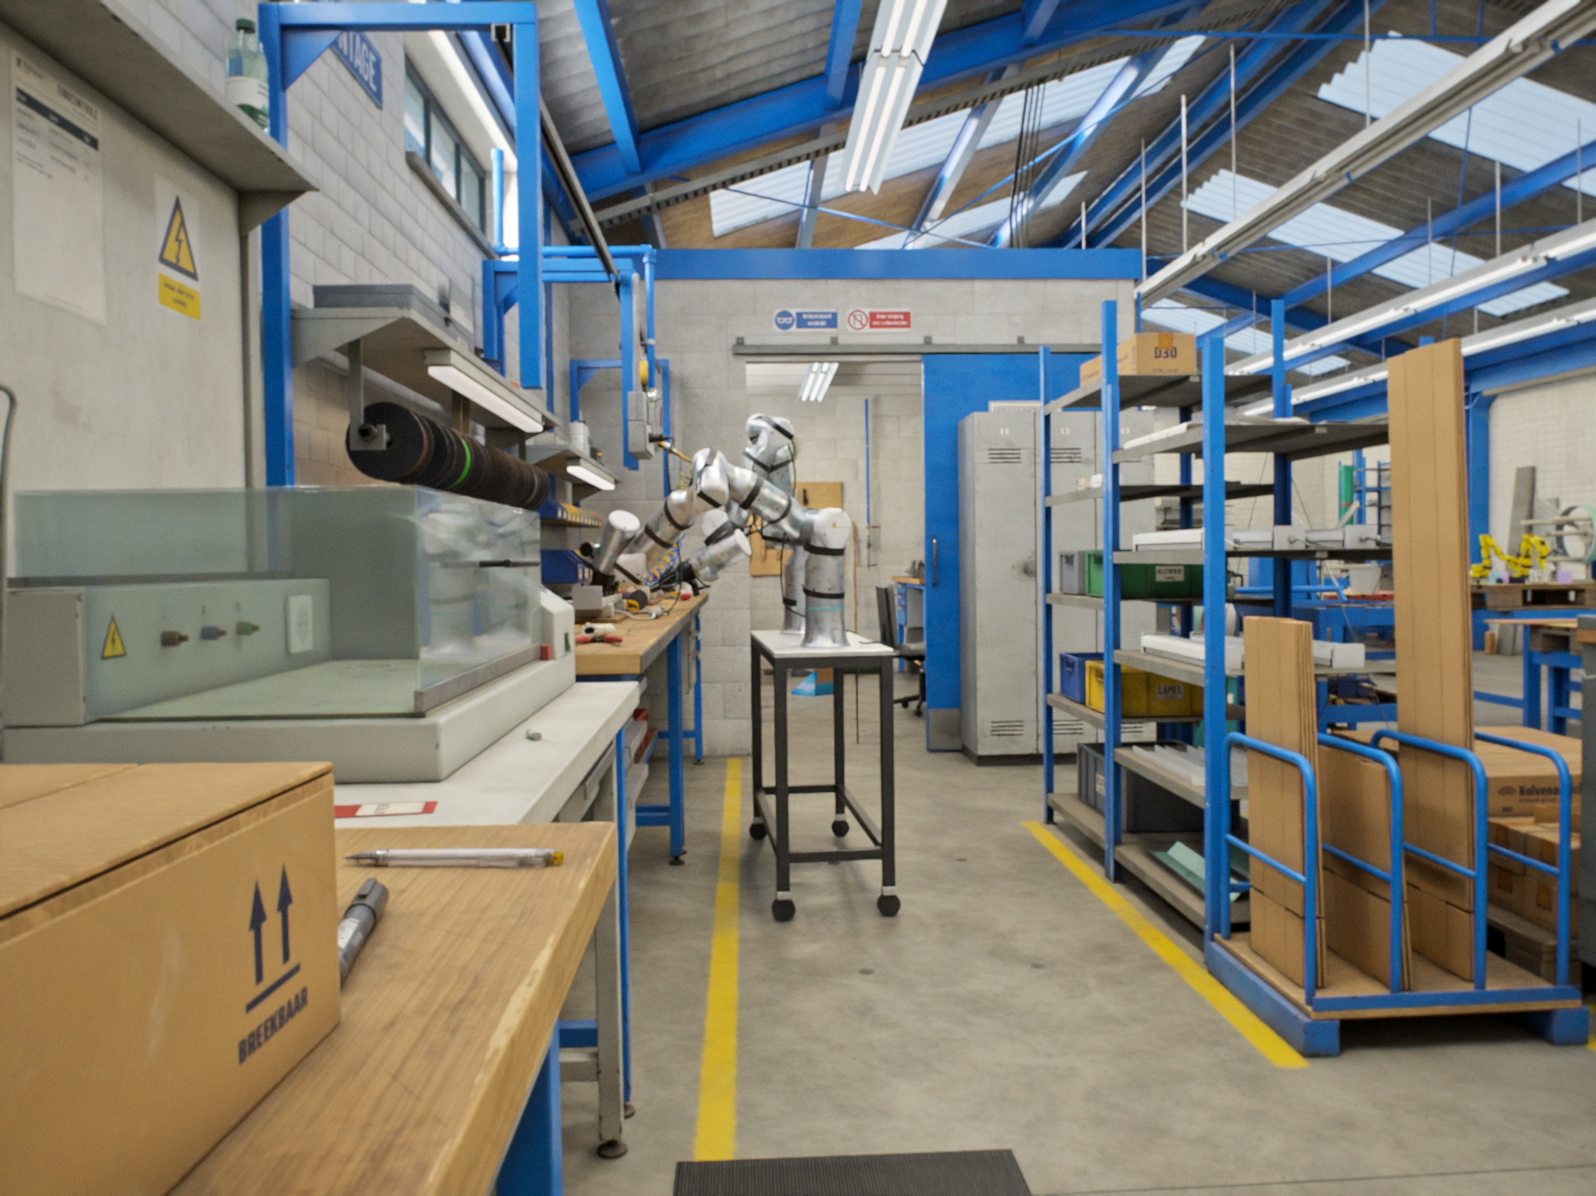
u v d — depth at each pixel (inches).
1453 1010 98.16
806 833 181.77
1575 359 425.94
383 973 21.56
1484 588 263.79
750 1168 81.14
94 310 61.73
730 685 254.93
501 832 32.85
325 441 103.23
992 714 236.32
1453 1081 92.65
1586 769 103.40
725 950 127.59
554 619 75.14
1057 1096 91.69
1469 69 184.25
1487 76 186.68
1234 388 165.17
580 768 54.89
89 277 61.26
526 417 136.95
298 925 17.63
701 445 253.13
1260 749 107.58
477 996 20.37
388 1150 14.99
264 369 86.27
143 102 64.02
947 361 252.91
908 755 252.29
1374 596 396.31
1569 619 251.01
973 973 119.38
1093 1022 106.22
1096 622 237.26
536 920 24.70
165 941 13.95
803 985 116.73
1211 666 118.62
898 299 254.26
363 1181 14.22
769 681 409.88
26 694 45.88
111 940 12.85
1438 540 105.03
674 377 252.45
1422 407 106.54
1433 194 358.55
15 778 17.83
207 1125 14.82
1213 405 117.84
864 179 223.03
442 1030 18.88
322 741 46.49
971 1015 108.38
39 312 56.81
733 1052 100.94
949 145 317.27
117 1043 12.91
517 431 160.83
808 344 251.29
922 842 174.93
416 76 156.47
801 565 168.04
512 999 20.21
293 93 96.42
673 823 163.61
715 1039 103.76
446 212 147.05
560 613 77.40
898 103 188.46
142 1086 13.38
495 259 171.87
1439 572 105.10
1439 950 107.49
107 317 63.05
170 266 70.16
